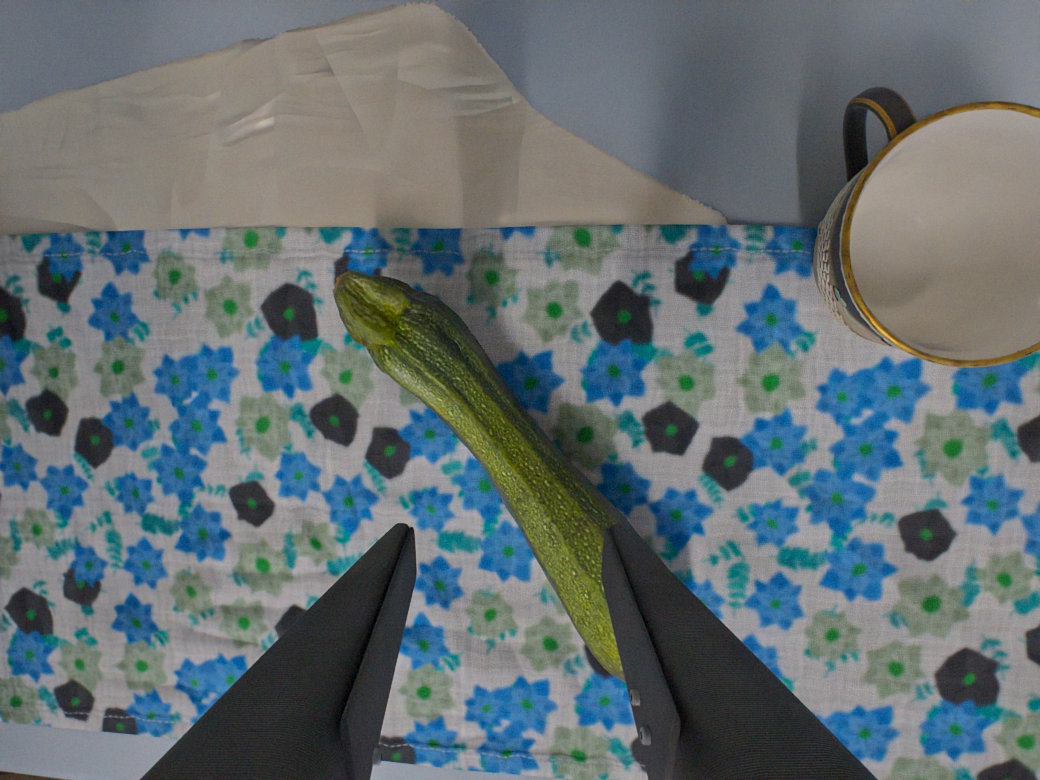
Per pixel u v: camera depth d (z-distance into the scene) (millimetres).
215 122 211
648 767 92
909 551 198
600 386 204
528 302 204
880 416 194
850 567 200
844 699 206
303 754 72
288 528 224
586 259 200
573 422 206
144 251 219
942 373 190
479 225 204
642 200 196
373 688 93
